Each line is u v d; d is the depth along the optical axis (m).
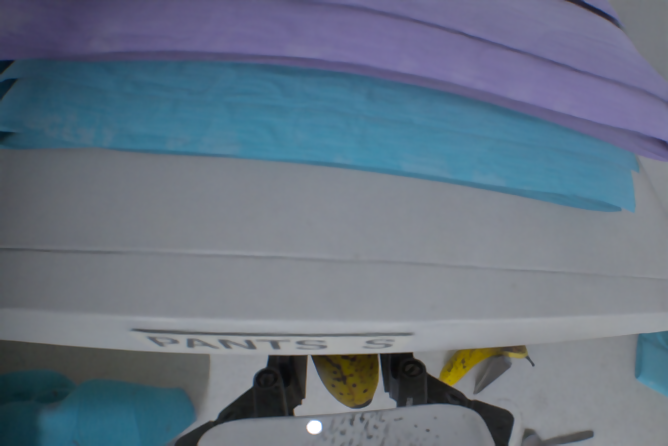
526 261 0.118
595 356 0.672
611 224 0.153
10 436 0.112
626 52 0.111
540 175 0.122
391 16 0.070
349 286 0.086
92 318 0.051
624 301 0.133
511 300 0.108
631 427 0.637
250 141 0.082
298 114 0.088
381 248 0.095
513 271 0.113
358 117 0.097
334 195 0.095
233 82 0.078
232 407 0.106
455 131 0.112
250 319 0.071
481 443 0.101
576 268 0.128
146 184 0.068
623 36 0.132
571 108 0.092
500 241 0.116
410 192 0.108
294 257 0.083
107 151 0.064
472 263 0.107
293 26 0.058
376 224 0.098
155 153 0.071
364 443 0.091
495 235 0.116
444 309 0.096
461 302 0.099
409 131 0.104
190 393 0.342
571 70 0.095
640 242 0.158
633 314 0.133
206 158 0.080
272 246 0.081
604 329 0.149
